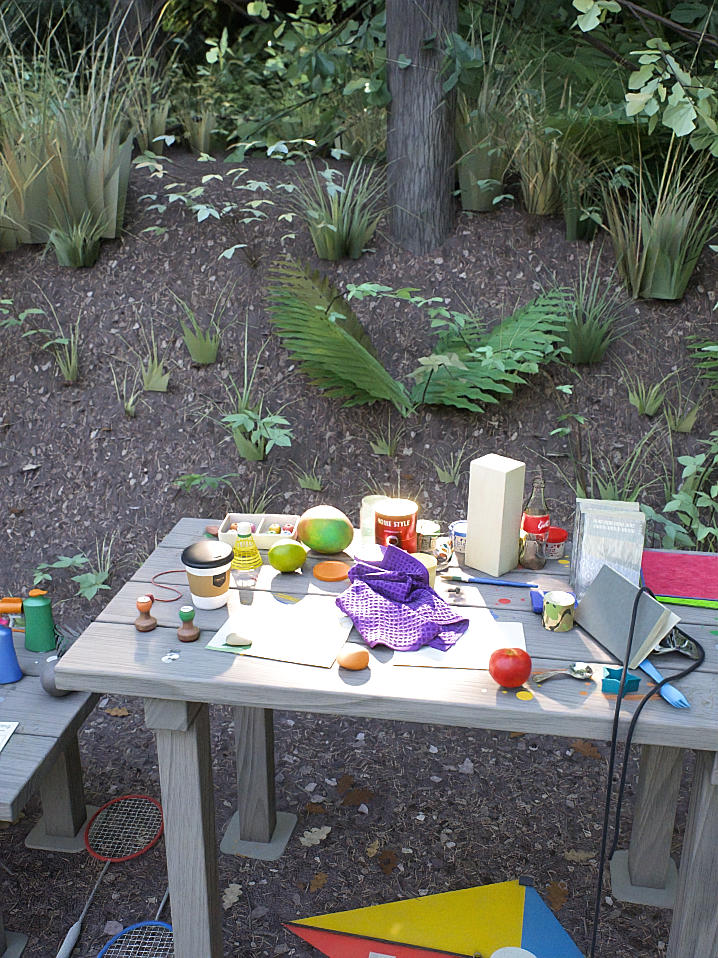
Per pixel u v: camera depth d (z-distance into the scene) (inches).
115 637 60.84
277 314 124.46
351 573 65.52
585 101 130.59
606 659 58.61
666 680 55.14
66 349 136.99
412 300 124.71
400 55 131.66
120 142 221.24
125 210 139.94
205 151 215.24
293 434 130.27
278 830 85.47
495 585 67.79
